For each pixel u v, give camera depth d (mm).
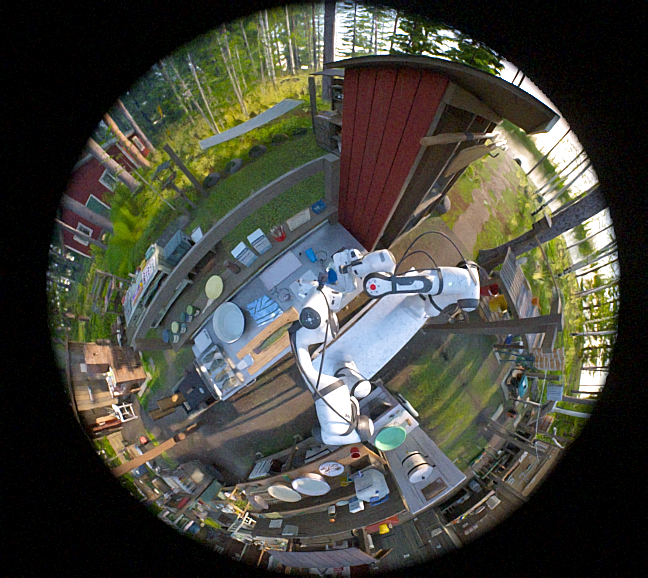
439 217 2349
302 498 767
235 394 1766
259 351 1075
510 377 1698
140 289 1252
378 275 567
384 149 535
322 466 897
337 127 2080
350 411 402
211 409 1676
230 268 834
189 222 2351
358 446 981
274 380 1835
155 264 1325
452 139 314
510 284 1247
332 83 1309
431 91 174
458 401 1706
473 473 1122
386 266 626
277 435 1644
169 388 1675
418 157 469
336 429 352
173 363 1796
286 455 1395
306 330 535
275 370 1864
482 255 2134
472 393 1722
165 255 1467
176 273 590
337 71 955
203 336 1094
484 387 1718
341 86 1308
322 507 558
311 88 1570
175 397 1081
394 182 653
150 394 1560
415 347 1924
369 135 521
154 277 1433
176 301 2028
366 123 470
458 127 422
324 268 1232
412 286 521
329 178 813
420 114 282
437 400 1744
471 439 1474
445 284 493
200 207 2429
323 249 1264
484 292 1780
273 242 964
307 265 1237
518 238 1287
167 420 1475
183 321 853
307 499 740
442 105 209
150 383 1605
